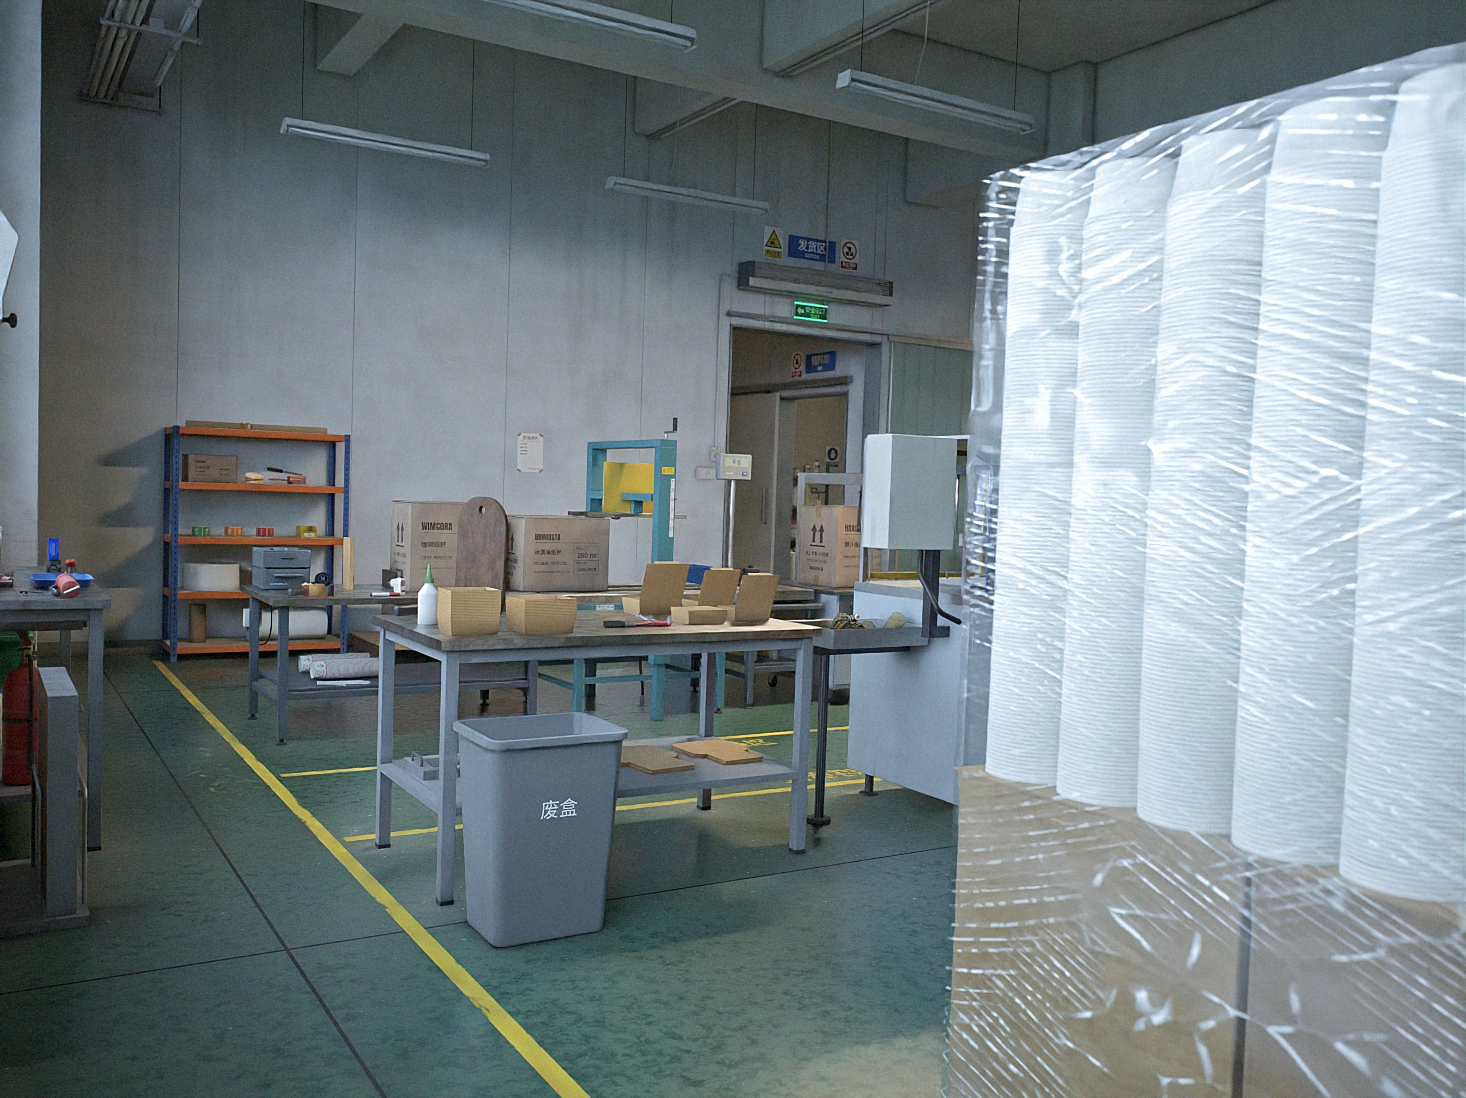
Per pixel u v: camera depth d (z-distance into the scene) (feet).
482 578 12.549
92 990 9.428
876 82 20.119
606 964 10.292
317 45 27.878
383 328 29.157
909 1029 9.233
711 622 13.570
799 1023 9.272
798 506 25.958
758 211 29.140
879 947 10.895
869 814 15.453
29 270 19.694
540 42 24.723
